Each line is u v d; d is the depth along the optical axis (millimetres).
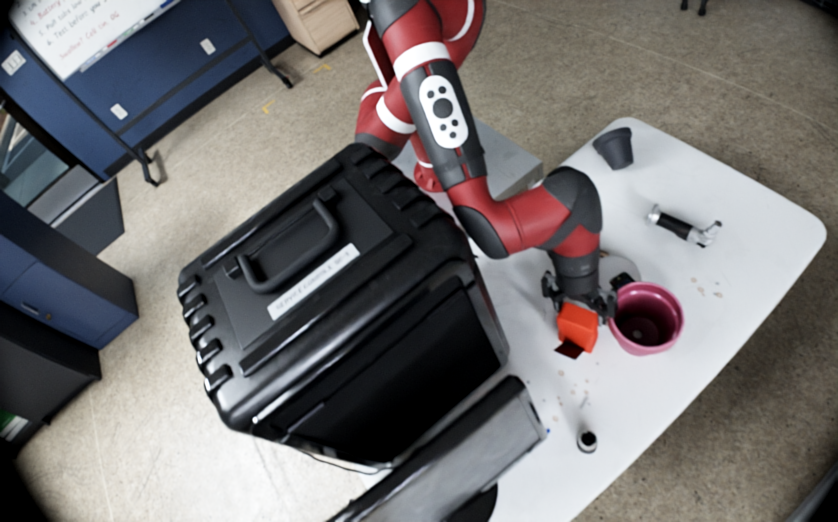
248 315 549
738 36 2130
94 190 3326
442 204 1296
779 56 1964
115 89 3002
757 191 963
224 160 2898
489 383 908
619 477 1222
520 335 948
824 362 1192
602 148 1093
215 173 2840
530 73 2440
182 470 1654
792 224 889
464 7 679
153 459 1721
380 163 637
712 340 815
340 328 504
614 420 792
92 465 1788
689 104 1962
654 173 1083
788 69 1899
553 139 2091
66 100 2820
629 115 2034
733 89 1933
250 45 3447
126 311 2184
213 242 2425
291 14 3082
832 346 1207
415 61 601
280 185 2536
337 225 572
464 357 735
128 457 1761
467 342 705
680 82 2060
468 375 799
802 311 1304
